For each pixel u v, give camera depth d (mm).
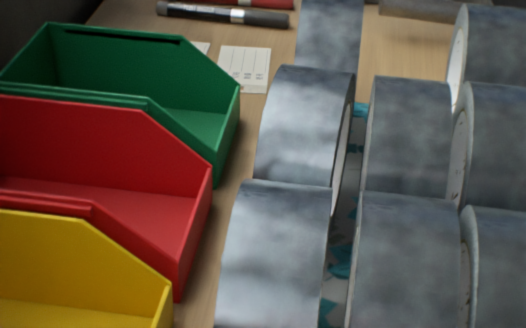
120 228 447
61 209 441
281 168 458
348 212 557
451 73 648
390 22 831
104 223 447
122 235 450
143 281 444
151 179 554
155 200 556
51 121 537
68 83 660
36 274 454
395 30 815
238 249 356
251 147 623
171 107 659
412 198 390
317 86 472
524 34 556
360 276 349
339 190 553
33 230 433
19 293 466
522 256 351
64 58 646
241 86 703
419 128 452
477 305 341
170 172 548
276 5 841
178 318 468
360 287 348
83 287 455
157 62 635
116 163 550
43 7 741
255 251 355
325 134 454
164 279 442
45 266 449
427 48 783
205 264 508
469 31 559
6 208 451
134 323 458
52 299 465
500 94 471
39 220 428
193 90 646
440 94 468
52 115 534
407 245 356
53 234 433
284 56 757
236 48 763
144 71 642
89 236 430
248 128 647
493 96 469
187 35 787
